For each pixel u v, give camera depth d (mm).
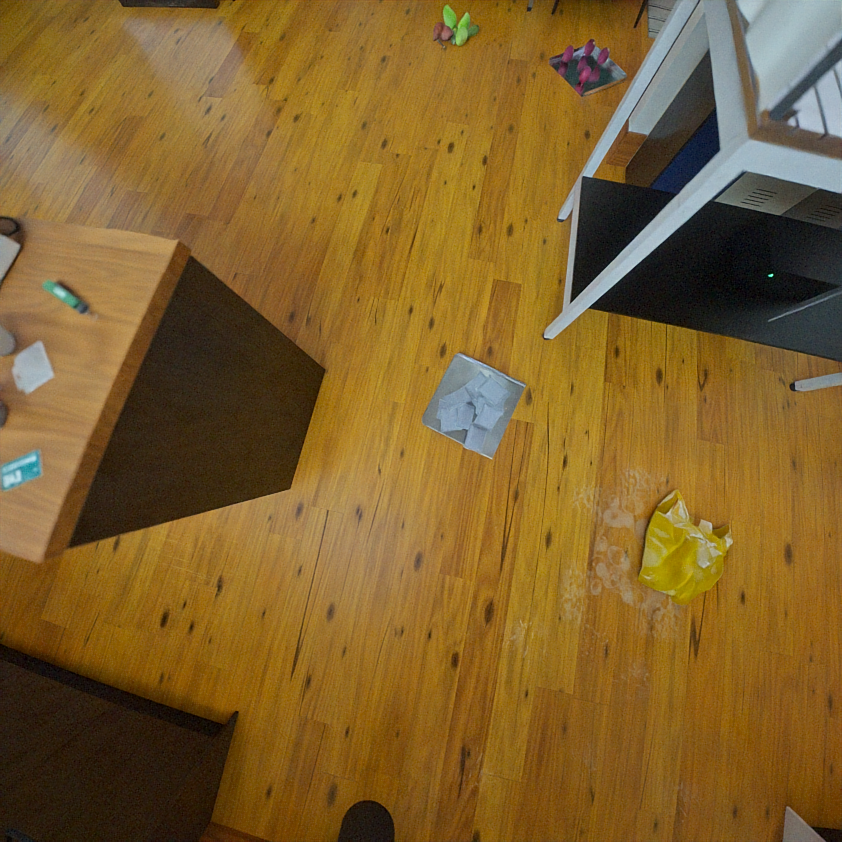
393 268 1284
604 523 1043
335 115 1496
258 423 793
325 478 1093
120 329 423
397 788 881
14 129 1547
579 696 928
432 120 1477
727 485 1064
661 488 1066
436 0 1711
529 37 1620
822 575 989
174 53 1648
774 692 914
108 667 962
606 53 1485
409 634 977
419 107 1499
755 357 1171
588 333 1204
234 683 950
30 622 994
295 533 1052
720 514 1042
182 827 712
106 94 1584
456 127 1463
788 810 831
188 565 1033
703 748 886
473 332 1212
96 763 692
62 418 395
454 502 1068
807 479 1062
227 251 1319
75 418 394
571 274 1018
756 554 1010
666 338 1195
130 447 451
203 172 1428
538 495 1068
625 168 1393
